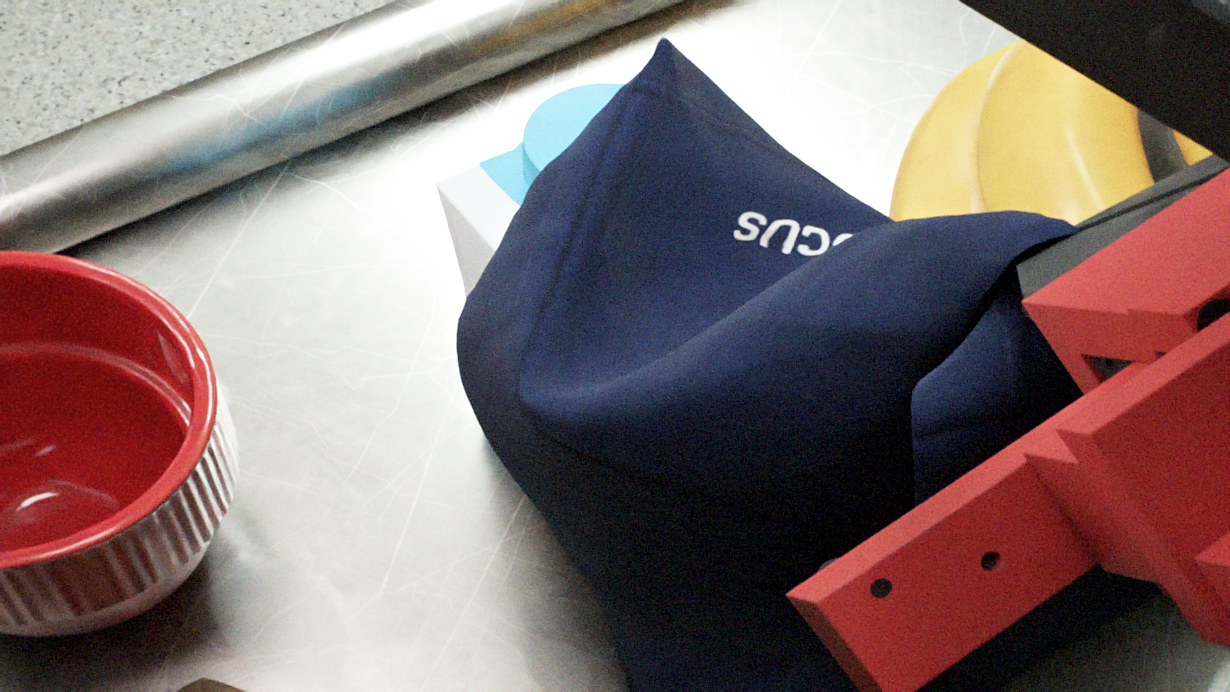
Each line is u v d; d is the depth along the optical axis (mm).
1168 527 327
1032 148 621
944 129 666
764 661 564
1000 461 344
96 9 1766
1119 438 322
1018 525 342
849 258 460
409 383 663
